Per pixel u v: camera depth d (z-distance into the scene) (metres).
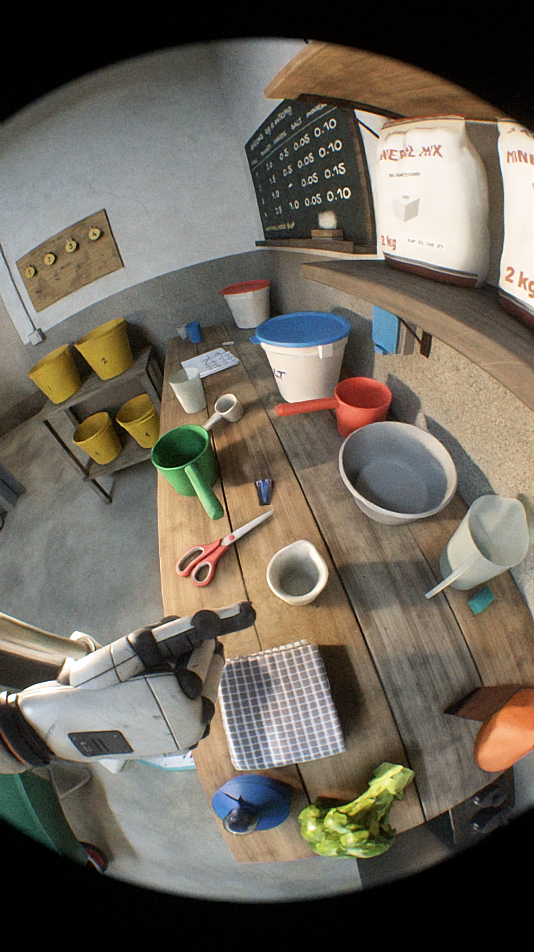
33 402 3.131
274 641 0.361
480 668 0.244
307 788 0.185
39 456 2.435
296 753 0.197
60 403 1.188
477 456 0.388
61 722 0.084
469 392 0.364
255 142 0.487
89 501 1.815
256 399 0.766
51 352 1.169
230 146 0.635
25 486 2.138
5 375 2.637
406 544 0.419
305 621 0.374
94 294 1.081
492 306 0.145
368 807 0.109
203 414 0.763
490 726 0.156
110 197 0.704
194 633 0.167
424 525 0.434
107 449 1.520
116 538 1.557
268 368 0.875
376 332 0.504
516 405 0.269
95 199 0.679
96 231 0.803
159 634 0.161
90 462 1.633
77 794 0.388
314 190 0.449
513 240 0.084
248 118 0.393
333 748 0.195
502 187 0.085
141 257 1.024
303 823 0.107
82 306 1.102
